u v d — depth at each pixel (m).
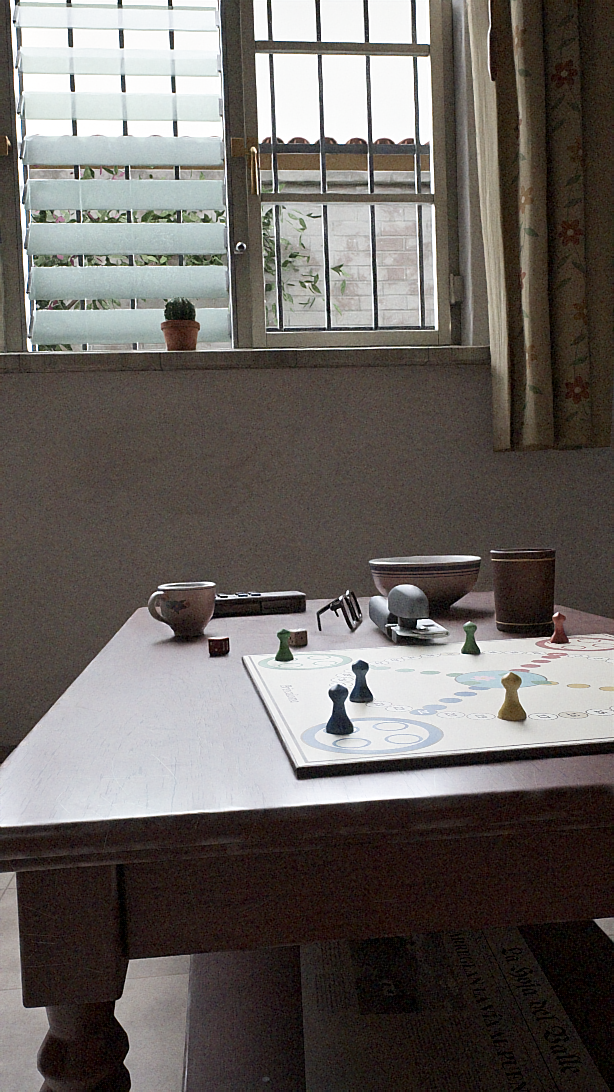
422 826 0.404
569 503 2.084
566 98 1.811
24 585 1.957
